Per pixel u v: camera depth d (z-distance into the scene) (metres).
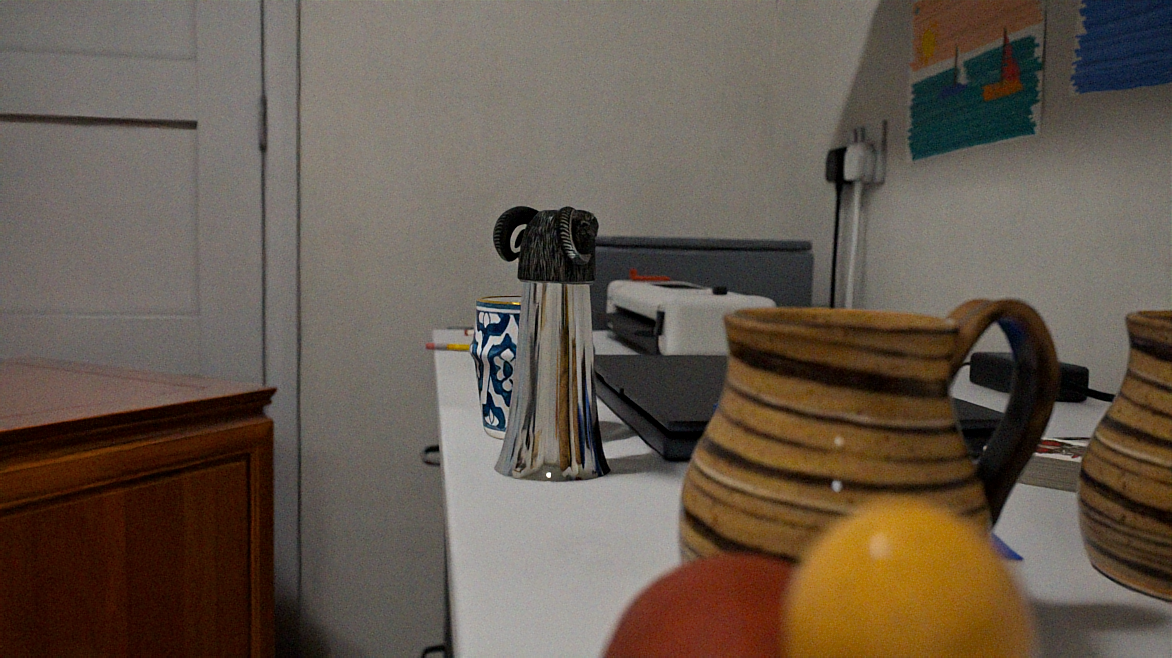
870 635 0.129
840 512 0.288
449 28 1.757
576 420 0.521
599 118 1.814
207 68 1.702
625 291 1.230
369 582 1.825
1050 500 0.502
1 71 1.652
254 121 1.722
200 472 1.320
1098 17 0.957
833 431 0.295
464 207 1.790
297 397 1.762
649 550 0.405
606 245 1.464
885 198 1.401
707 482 0.315
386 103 1.752
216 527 1.349
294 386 1.758
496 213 1.800
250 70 1.713
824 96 1.619
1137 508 0.361
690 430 0.562
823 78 1.624
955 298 1.214
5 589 1.098
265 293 1.749
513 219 0.517
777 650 0.181
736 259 1.434
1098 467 0.381
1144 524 0.359
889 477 0.291
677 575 0.207
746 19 1.840
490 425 0.620
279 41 1.702
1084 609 0.351
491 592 0.354
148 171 1.716
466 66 1.768
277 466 1.768
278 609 1.791
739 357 0.319
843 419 0.296
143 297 1.733
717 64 1.839
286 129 1.716
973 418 0.593
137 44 1.694
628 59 1.812
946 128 1.235
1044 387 0.334
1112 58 0.937
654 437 0.583
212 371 1.749
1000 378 0.872
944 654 0.126
